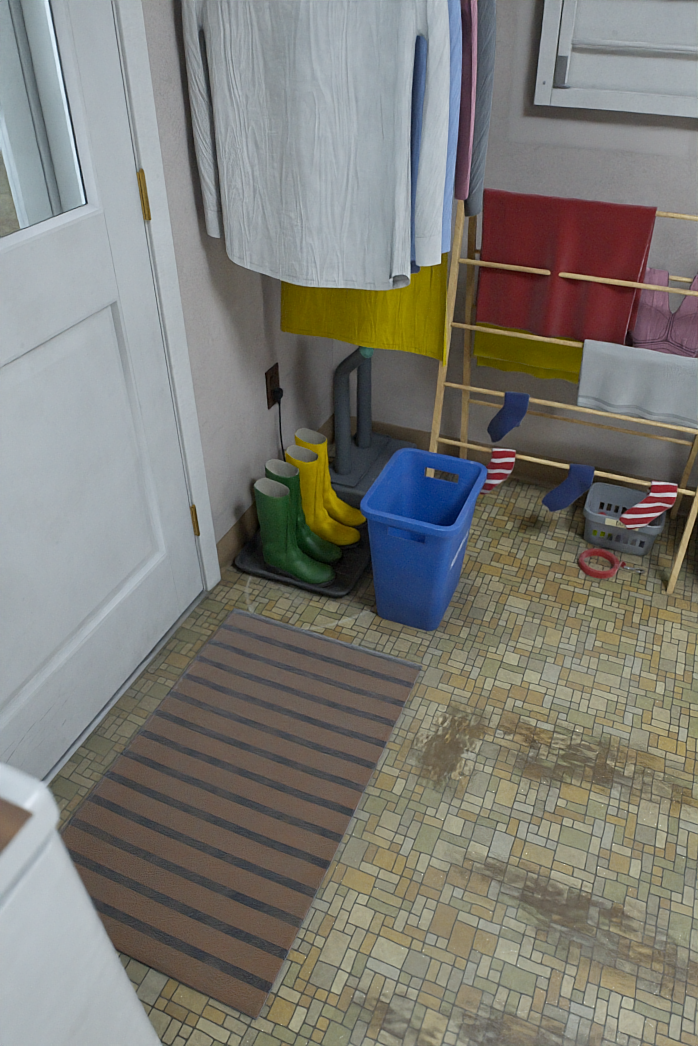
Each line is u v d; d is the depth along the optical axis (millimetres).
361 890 1378
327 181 1450
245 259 1607
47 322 1277
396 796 1536
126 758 1601
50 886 639
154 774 1573
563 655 1841
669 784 1547
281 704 1722
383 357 2408
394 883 1389
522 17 1731
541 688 1759
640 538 2097
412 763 1599
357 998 1229
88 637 1597
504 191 1758
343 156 1418
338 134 1394
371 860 1426
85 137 1257
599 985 1238
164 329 1588
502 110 1865
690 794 1527
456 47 1288
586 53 1717
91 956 731
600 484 2222
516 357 2073
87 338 1387
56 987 682
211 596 2019
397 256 1466
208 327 1749
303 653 1844
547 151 1879
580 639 1883
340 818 1488
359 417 2402
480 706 1719
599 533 2144
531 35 1745
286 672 1799
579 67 1740
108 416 1496
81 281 1329
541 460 2010
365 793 1542
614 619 1937
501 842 1452
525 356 2058
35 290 1234
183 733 1657
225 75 1390
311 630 1916
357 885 1386
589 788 1544
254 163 1485
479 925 1324
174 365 1641
